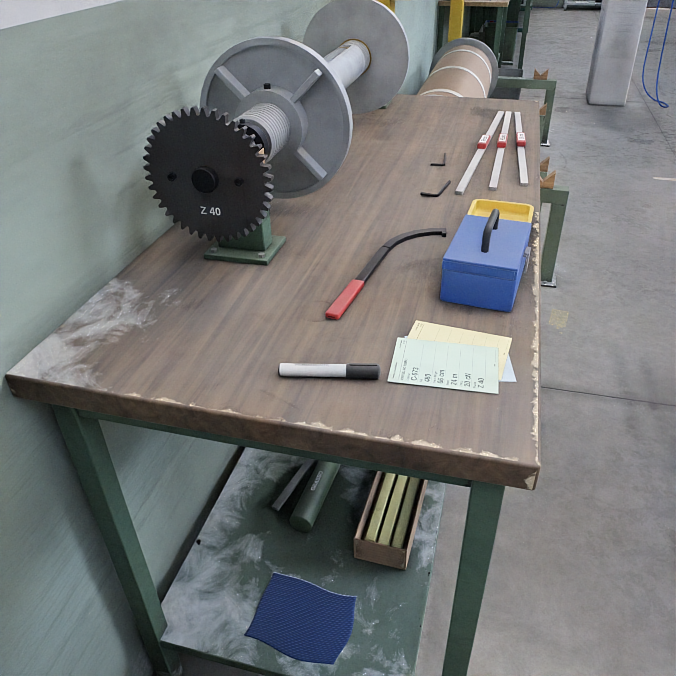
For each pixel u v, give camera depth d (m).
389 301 0.960
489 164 1.458
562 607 1.490
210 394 0.785
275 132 1.065
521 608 1.492
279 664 1.195
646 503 1.743
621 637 1.423
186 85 1.193
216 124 0.876
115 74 0.975
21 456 0.882
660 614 1.466
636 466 1.860
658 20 9.198
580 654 1.393
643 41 7.731
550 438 1.968
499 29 4.448
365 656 1.204
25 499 0.902
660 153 4.192
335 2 1.601
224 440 0.835
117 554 1.077
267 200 0.923
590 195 3.599
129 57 1.004
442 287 0.943
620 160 4.086
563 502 1.755
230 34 1.344
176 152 0.917
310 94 1.122
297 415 0.749
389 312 0.934
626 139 4.452
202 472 1.510
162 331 0.905
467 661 0.980
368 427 0.729
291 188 1.238
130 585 1.130
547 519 1.708
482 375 0.801
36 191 0.843
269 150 1.067
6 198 0.792
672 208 3.428
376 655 1.205
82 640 1.091
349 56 1.511
